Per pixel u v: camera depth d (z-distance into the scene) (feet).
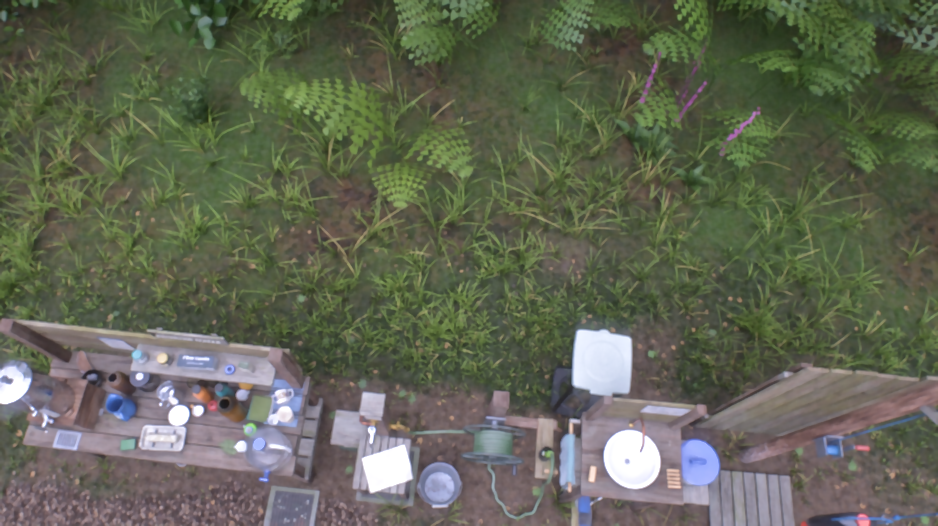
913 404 9.434
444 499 14.439
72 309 16.093
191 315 16.136
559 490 14.598
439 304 16.467
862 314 16.683
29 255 16.601
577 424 13.263
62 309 16.085
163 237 17.041
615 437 12.385
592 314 16.471
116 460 14.568
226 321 16.097
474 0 17.499
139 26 19.290
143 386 12.273
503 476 14.697
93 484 14.329
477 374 15.705
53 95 18.155
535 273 16.915
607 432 12.426
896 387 10.538
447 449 14.922
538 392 15.558
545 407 15.405
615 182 17.493
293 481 14.507
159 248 16.899
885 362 16.133
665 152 17.953
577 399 15.511
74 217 17.067
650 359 16.002
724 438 15.169
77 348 15.669
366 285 16.623
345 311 16.303
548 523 14.289
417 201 17.008
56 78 18.815
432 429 15.108
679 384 15.740
